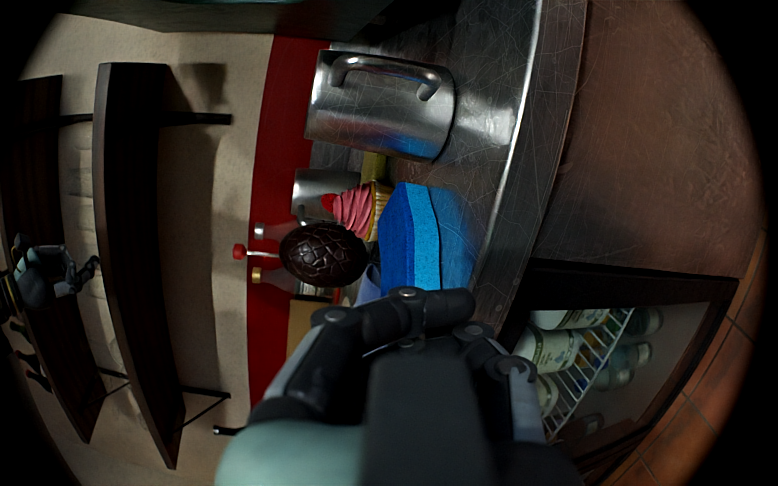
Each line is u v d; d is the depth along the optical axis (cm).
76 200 67.3
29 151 47.0
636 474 69.4
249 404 103.9
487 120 21.7
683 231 30.0
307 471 5.3
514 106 18.7
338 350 10.4
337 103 25.0
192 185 73.7
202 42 61.0
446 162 27.7
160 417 73.1
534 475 5.4
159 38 57.8
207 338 90.9
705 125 24.8
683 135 24.6
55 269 38.1
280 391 8.2
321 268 45.6
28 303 30.1
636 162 24.7
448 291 14.7
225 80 65.9
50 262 36.3
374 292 40.0
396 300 13.8
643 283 31.4
